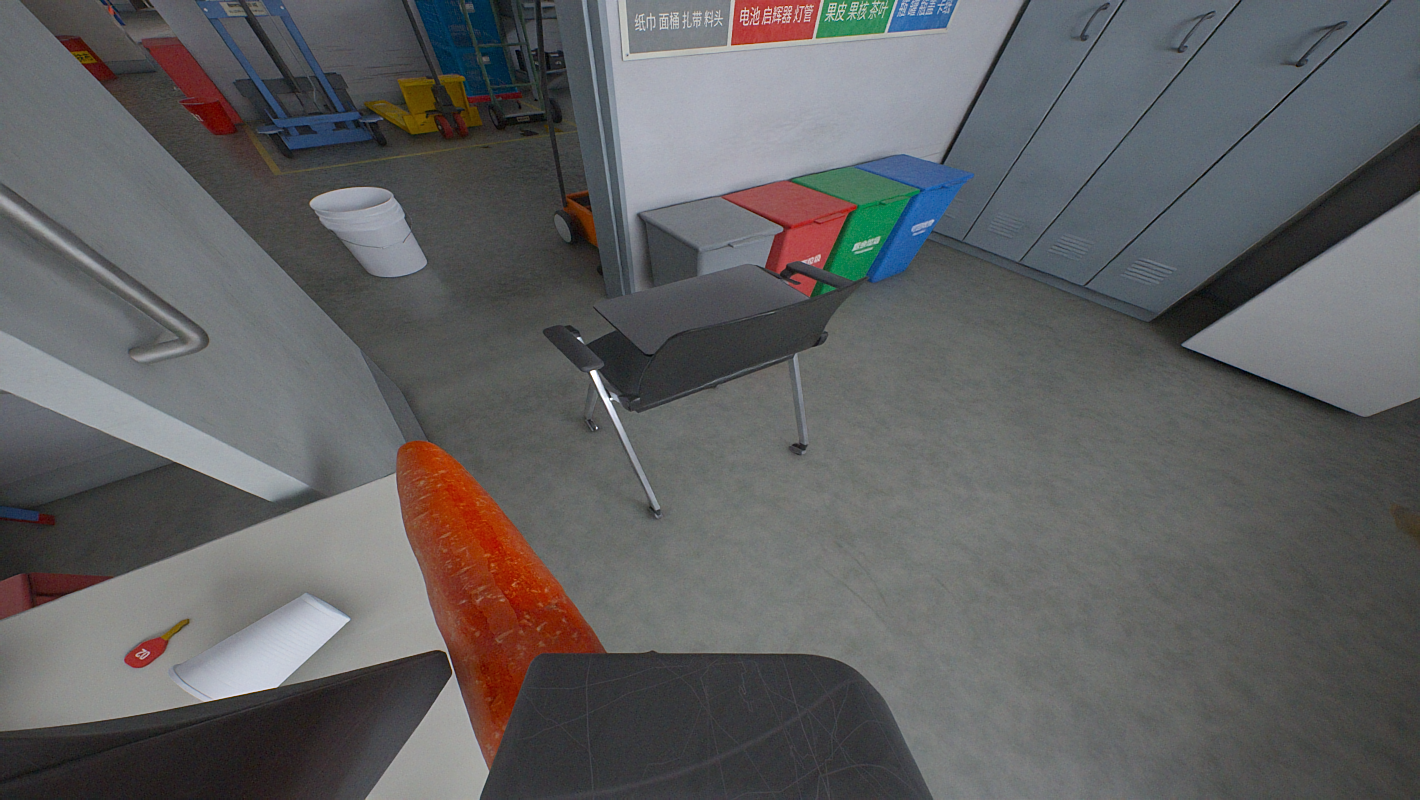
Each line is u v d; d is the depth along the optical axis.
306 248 2.219
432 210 2.545
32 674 0.356
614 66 1.100
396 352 1.681
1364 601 1.093
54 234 0.287
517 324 1.814
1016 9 1.621
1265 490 1.313
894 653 0.996
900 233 1.822
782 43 1.269
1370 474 1.360
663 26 1.083
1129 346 1.778
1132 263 1.785
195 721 0.065
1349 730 0.911
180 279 0.535
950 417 1.496
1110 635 1.029
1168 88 1.462
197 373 0.436
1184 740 0.895
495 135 3.509
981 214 2.095
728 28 1.163
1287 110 1.318
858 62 1.453
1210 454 1.404
